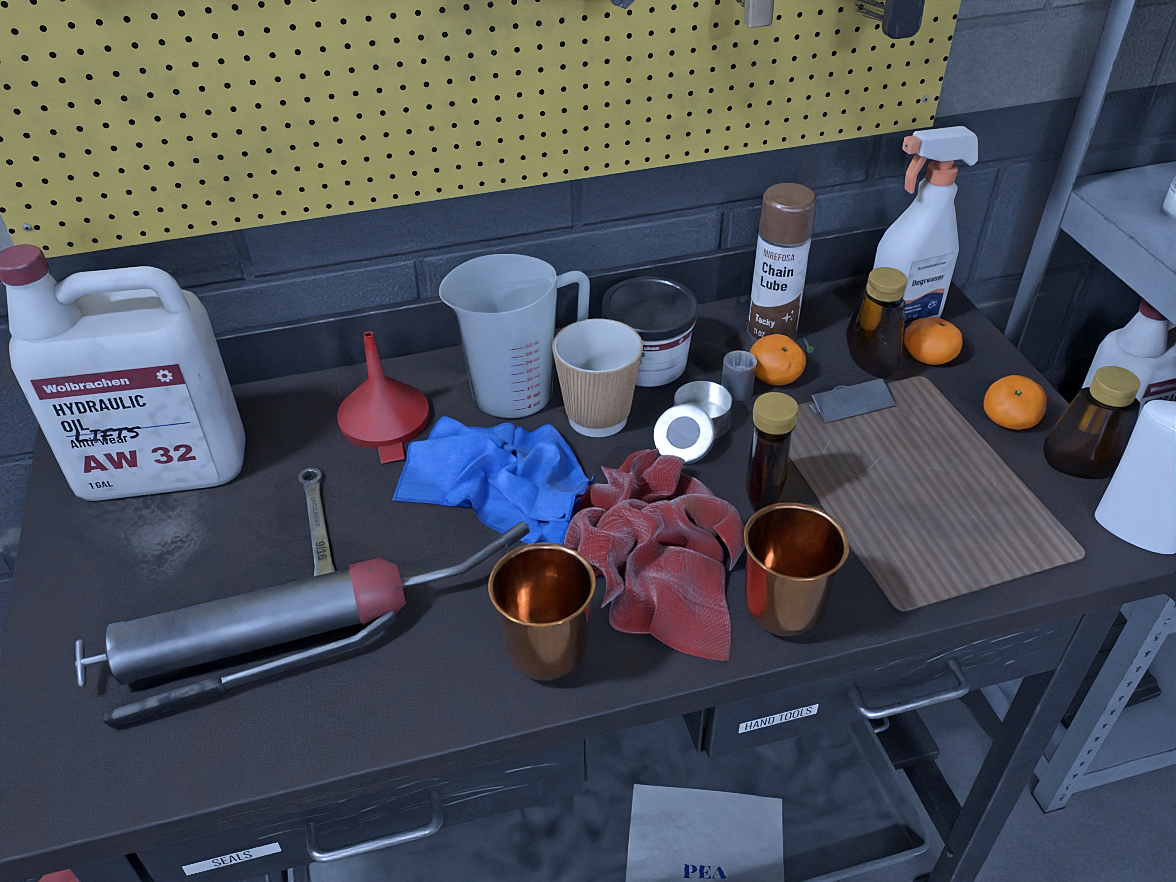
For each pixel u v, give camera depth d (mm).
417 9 1070
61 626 1044
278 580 1083
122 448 1122
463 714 962
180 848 975
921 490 1160
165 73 1046
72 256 1168
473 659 1007
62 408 1075
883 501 1149
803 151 1335
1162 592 1095
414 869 1542
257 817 922
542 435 1228
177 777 920
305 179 1158
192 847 980
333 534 1130
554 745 974
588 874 1533
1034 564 1079
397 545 1117
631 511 1055
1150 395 1543
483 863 1547
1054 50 1335
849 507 1143
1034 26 1304
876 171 1386
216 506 1164
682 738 1696
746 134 1271
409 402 1241
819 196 1388
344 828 1029
